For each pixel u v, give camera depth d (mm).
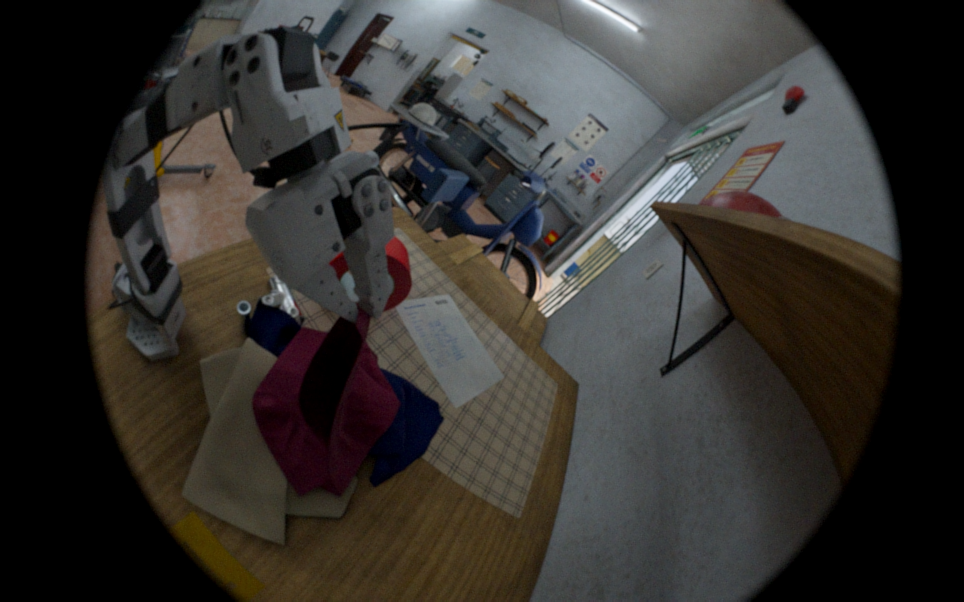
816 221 196
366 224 113
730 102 1273
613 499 273
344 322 164
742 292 222
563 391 595
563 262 3500
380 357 347
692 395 318
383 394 278
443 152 1641
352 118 3060
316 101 70
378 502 201
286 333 246
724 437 205
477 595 149
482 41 3404
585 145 3660
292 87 70
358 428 231
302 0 1746
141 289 55
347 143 108
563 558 220
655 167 2775
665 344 487
